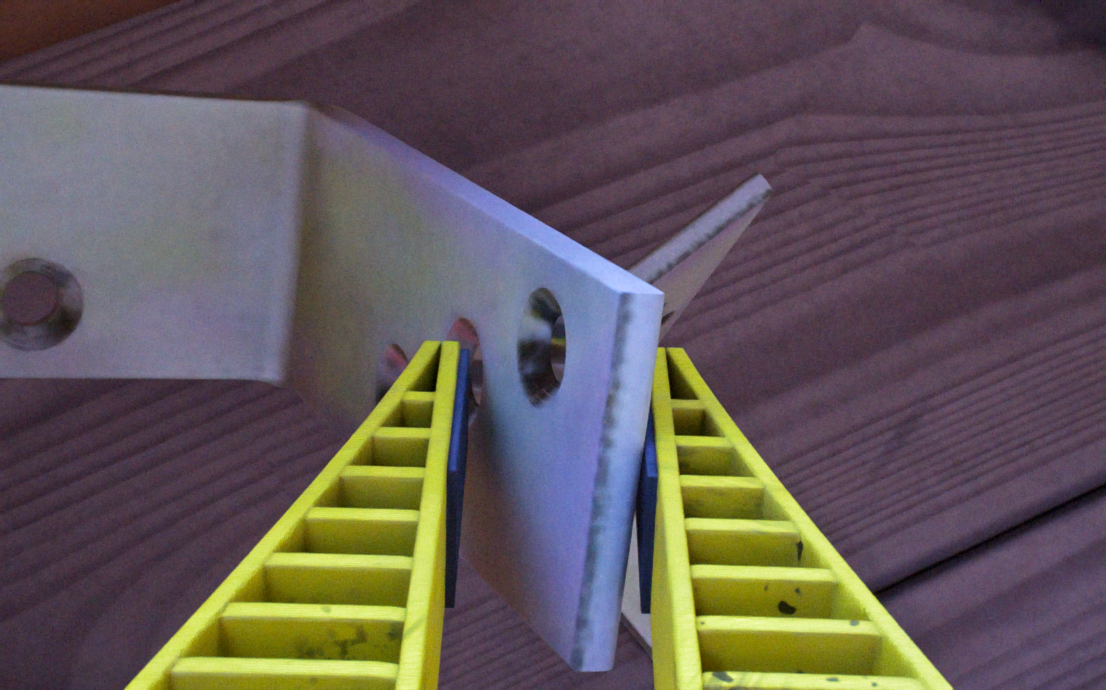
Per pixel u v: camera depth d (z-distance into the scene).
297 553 0.204
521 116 0.518
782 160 0.527
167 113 0.308
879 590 0.502
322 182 0.309
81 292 0.310
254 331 0.321
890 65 0.540
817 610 0.203
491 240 0.254
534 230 0.248
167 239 0.313
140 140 0.307
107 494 0.476
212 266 0.316
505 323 0.250
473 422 0.258
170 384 0.485
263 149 0.314
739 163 0.525
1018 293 0.528
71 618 0.467
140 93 0.306
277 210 0.318
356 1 0.519
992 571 0.506
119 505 0.475
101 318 0.312
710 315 0.512
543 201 0.513
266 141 0.314
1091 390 0.524
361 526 0.211
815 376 0.512
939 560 0.506
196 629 0.190
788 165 0.527
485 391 0.255
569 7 0.529
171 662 0.185
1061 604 0.507
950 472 0.511
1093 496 0.516
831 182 0.528
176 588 0.472
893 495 0.507
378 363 0.287
